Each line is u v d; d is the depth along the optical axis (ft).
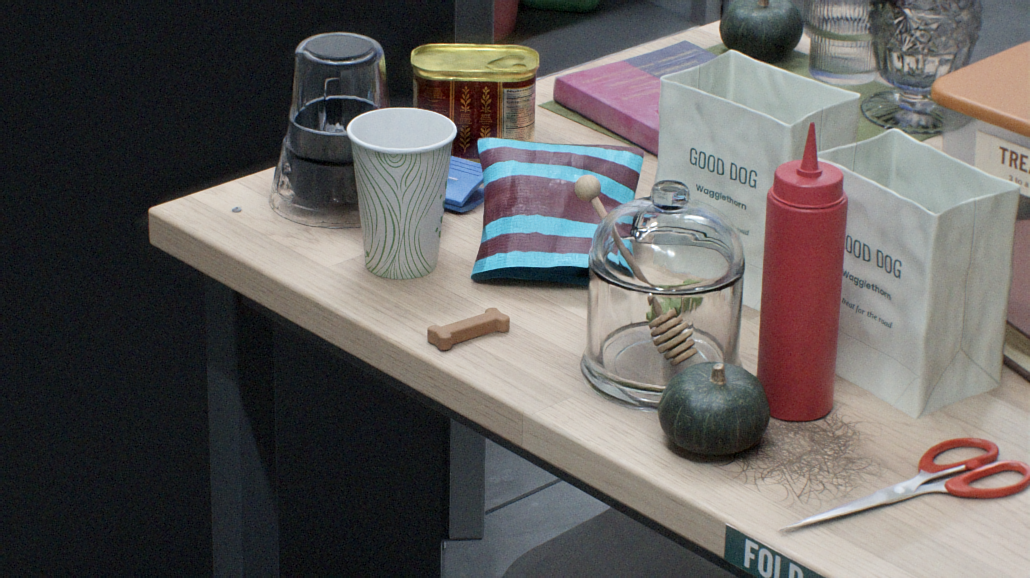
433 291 6.801
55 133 9.666
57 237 9.839
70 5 9.468
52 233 9.830
